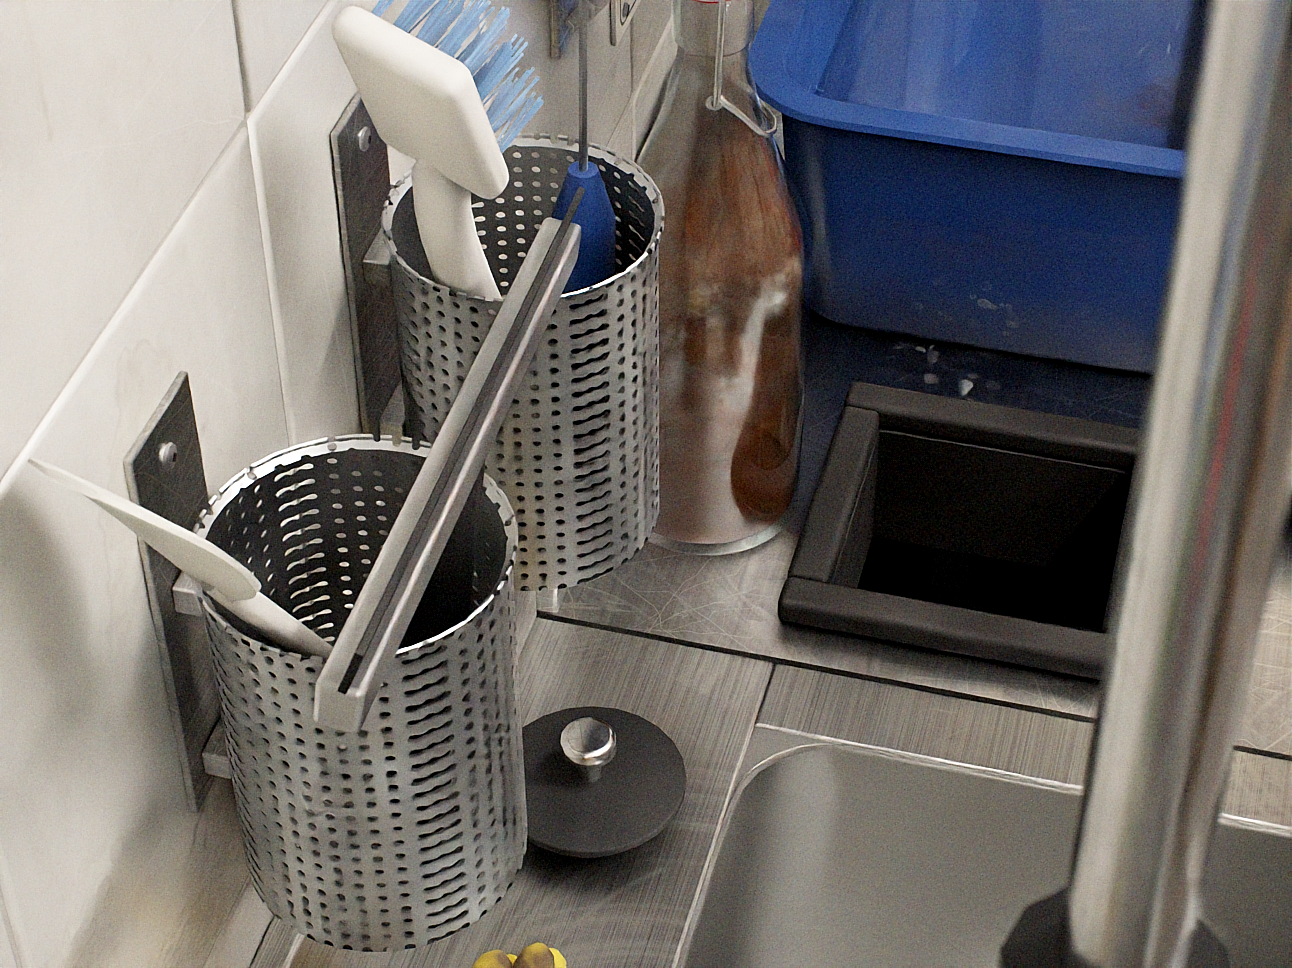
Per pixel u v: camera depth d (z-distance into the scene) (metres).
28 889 0.680
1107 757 0.290
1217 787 0.293
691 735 1.079
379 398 0.892
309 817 0.733
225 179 0.729
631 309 0.890
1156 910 0.303
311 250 0.809
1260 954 1.088
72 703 0.687
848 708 1.090
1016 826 1.077
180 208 0.701
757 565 1.155
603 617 1.132
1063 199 1.185
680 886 1.020
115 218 0.661
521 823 0.785
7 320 0.611
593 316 0.877
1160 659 0.276
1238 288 0.241
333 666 0.602
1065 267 1.213
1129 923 0.304
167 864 0.778
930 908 1.127
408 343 0.844
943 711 1.088
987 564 1.791
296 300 0.803
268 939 0.877
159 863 0.771
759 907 1.128
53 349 0.638
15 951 0.684
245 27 0.723
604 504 0.868
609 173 0.860
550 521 0.864
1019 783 1.060
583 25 0.810
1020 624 1.107
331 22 0.791
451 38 0.712
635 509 0.884
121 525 0.699
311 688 0.697
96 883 0.726
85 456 0.668
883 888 1.126
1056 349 1.251
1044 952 0.325
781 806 1.091
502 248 0.892
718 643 1.119
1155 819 0.291
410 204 0.852
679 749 1.074
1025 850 1.085
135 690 0.729
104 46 0.637
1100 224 1.189
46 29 0.604
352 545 0.776
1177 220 0.247
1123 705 0.283
